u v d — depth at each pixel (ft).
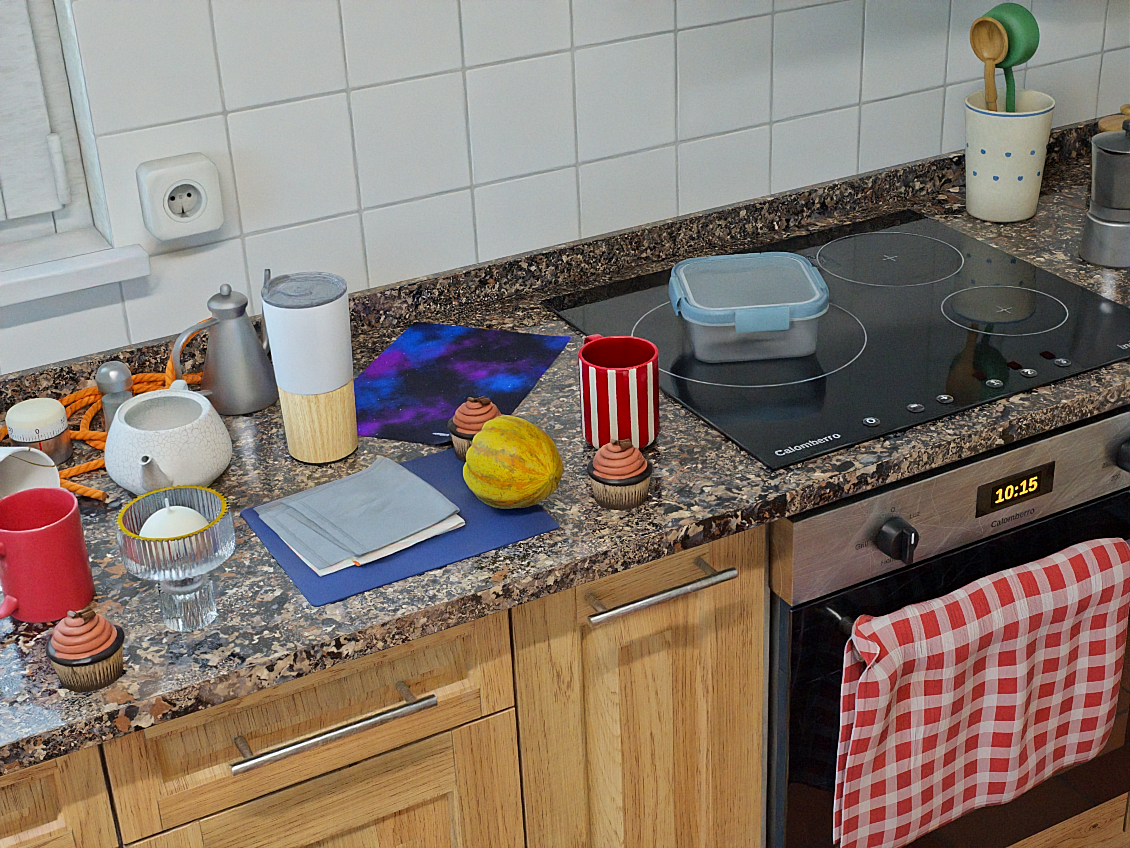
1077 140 8.257
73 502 5.004
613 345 5.804
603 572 5.227
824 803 6.180
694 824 6.127
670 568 5.538
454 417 5.726
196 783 4.965
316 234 6.560
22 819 4.731
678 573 5.564
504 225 6.953
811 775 6.082
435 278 6.821
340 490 5.540
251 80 6.190
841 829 6.001
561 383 6.267
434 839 5.529
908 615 5.709
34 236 6.315
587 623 5.465
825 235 7.453
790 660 5.789
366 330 6.759
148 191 6.038
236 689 4.738
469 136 6.713
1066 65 8.116
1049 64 8.060
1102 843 7.832
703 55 7.095
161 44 5.979
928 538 5.883
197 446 5.520
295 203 6.466
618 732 5.729
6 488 5.584
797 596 5.679
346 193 6.553
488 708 5.395
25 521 5.077
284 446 5.908
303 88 6.299
